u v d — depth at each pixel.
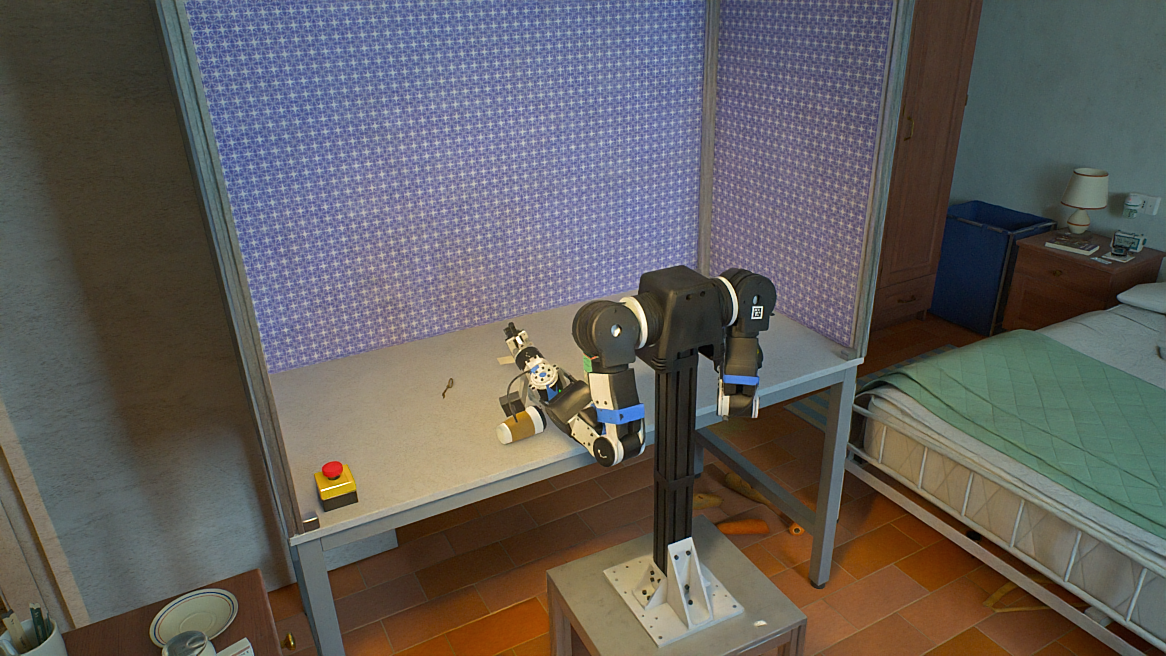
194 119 1.175
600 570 1.873
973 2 3.470
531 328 2.337
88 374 2.014
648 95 2.345
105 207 1.897
